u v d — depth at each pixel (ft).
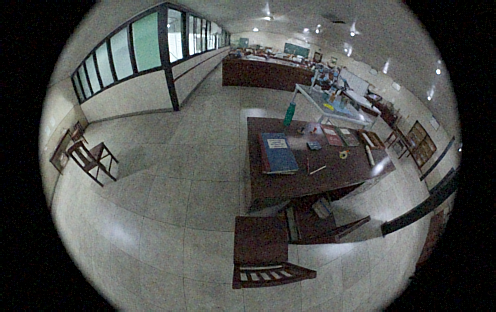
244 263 1.841
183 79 7.613
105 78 4.212
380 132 10.293
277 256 1.983
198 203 3.960
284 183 2.262
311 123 3.832
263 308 1.403
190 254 2.631
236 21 12.570
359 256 2.309
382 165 2.836
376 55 7.665
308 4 4.603
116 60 3.738
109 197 2.863
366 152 3.203
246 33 29.010
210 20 9.087
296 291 1.853
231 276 2.322
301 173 2.448
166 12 2.642
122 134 5.695
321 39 17.806
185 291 1.545
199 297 1.503
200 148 5.730
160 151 5.282
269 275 1.202
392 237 2.211
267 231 2.413
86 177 2.667
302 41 30.377
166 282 1.567
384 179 5.197
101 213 2.115
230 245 3.101
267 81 11.249
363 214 3.740
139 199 3.441
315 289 1.770
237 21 12.662
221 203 4.099
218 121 7.292
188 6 3.834
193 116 7.474
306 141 3.164
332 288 1.594
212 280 2.115
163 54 4.628
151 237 2.612
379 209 3.743
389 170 2.686
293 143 3.051
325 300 1.231
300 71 10.354
